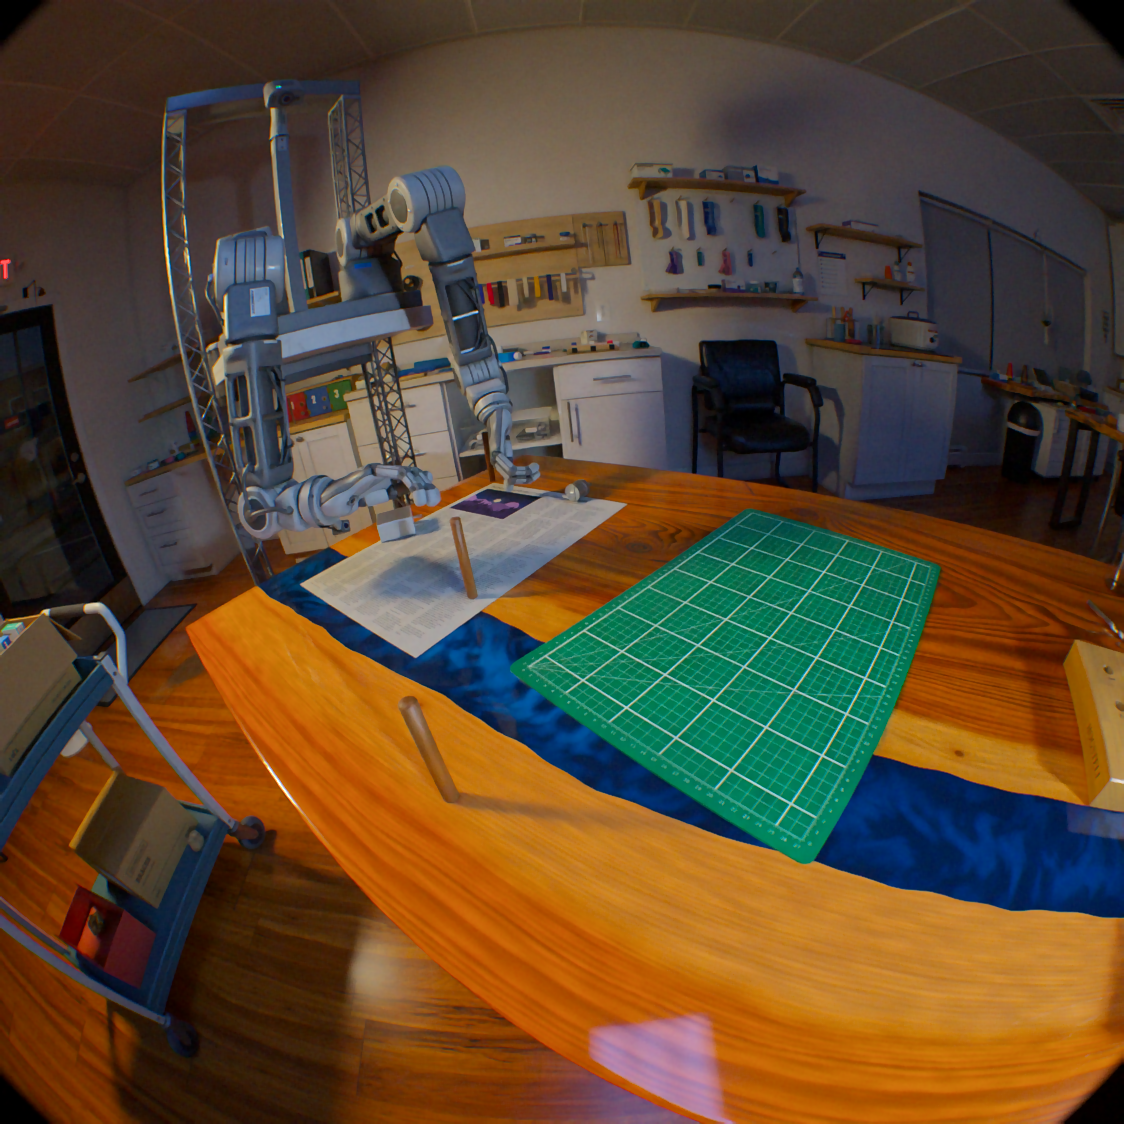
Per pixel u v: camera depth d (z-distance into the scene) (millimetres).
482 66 1606
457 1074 482
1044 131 879
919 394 2014
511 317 2367
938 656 339
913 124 1547
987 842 178
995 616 361
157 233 1846
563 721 360
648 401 2076
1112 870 93
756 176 1863
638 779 301
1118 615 283
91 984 257
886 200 1907
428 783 315
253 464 501
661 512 689
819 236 2097
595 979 181
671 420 2684
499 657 440
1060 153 983
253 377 451
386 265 830
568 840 265
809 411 2642
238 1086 336
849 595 442
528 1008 168
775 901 202
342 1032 537
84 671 619
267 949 686
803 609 436
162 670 1685
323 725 374
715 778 288
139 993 376
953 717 277
